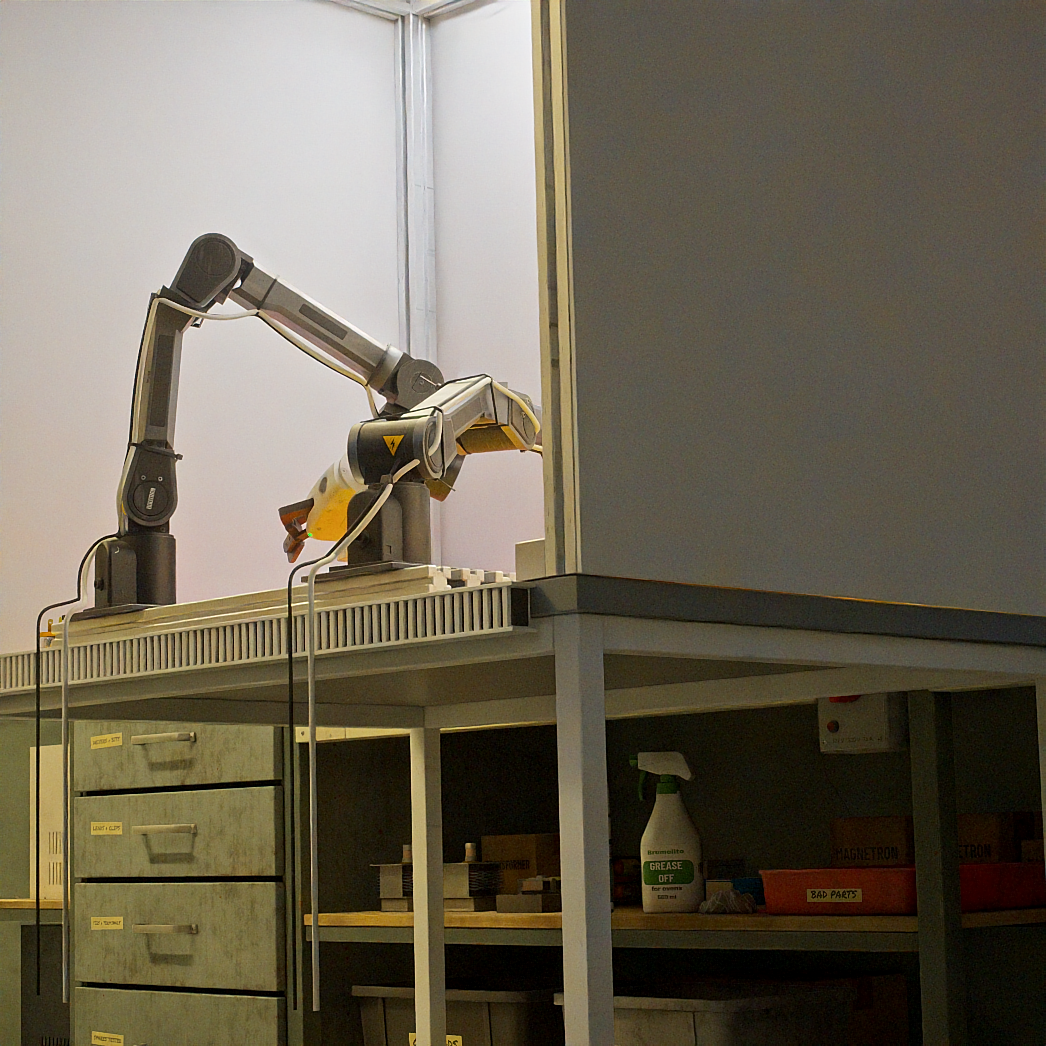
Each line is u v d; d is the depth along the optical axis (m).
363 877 3.835
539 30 2.075
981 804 3.620
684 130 2.148
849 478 2.261
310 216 3.270
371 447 2.257
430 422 2.259
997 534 2.430
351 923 3.598
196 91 3.152
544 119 2.062
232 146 3.186
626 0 2.112
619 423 2.037
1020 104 2.563
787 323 2.222
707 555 2.099
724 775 4.014
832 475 2.243
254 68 3.230
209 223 3.142
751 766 3.971
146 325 2.569
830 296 2.275
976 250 2.466
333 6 3.348
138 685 2.464
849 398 2.277
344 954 3.788
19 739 6.367
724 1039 3.113
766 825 3.936
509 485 3.224
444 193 3.374
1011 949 3.558
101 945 4.057
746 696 2.828
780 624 2.170
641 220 2.090
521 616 2.010
